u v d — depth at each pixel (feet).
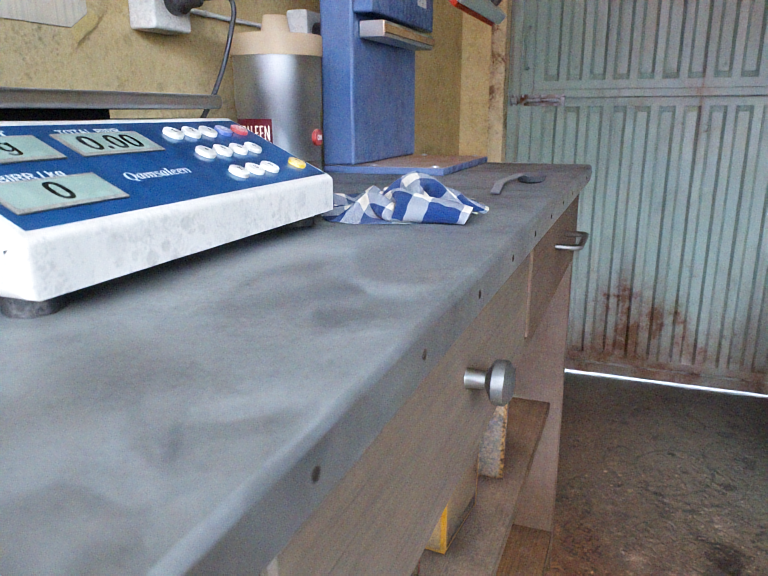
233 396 0.734
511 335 2.049
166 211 1.211
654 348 7.694
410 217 1.823
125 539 0.488
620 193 7.409
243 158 1.648
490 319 1.711
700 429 6.640
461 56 7.384
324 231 1.747
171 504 0.532
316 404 0.713
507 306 1.933
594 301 7.812
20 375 0.795
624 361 7.857
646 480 5.727
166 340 0.915
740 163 6.942
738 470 5.881
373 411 0.805
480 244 1.568
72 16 2.411
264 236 1.680
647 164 7.235
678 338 7.569
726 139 6.902
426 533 1.354
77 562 0.463
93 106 1.468
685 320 7.513
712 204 7.125
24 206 0.997
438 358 1.065
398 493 1.106
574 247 2.929
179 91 3.010
